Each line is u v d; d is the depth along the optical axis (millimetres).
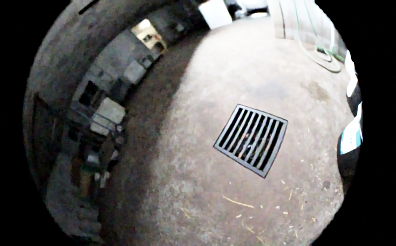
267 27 673
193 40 2003
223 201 310
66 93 1212
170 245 251
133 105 1870
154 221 395
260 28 741
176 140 633
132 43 2695
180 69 1242
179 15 3009
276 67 430
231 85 586
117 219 564
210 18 1541
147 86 1898
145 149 800
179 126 681
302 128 244
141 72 3095
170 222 354
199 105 667
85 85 2102
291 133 273
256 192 260
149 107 1194
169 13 2835
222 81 652
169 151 621
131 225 443
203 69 887
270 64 467
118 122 1491
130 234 383
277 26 390
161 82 1422
